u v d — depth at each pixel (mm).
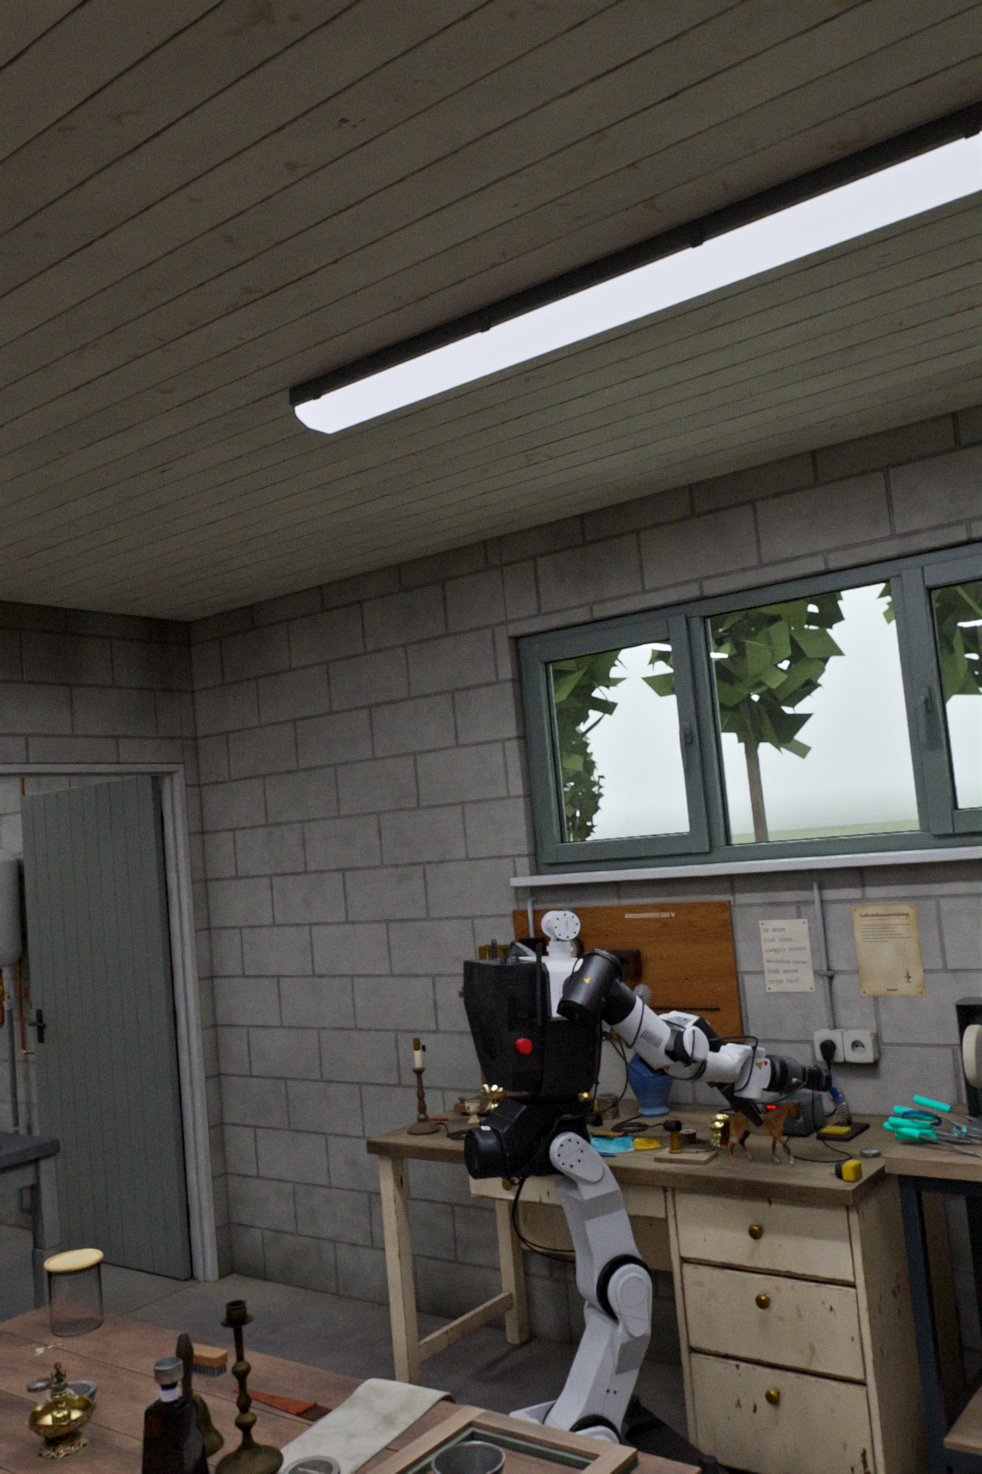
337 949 4669
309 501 3618
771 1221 2939
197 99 1679
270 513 3707
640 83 1731
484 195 1994
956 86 1804
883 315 2624
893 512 3411
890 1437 2810
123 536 3817
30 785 5915
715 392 3002
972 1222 3195
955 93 1821
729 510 3712
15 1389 2129
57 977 5497
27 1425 1983
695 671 3822
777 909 3599
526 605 4161
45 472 3156
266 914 4908
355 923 4617
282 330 2437
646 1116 3652
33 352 2435
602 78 1712
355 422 2748
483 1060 2881
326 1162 4686
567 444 3302
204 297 2266
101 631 4864
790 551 3593
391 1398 1954
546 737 4136
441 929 4364
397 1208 3653
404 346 2533
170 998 5062
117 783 5255
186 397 2739
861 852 3496
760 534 3650
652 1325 3828
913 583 3397
